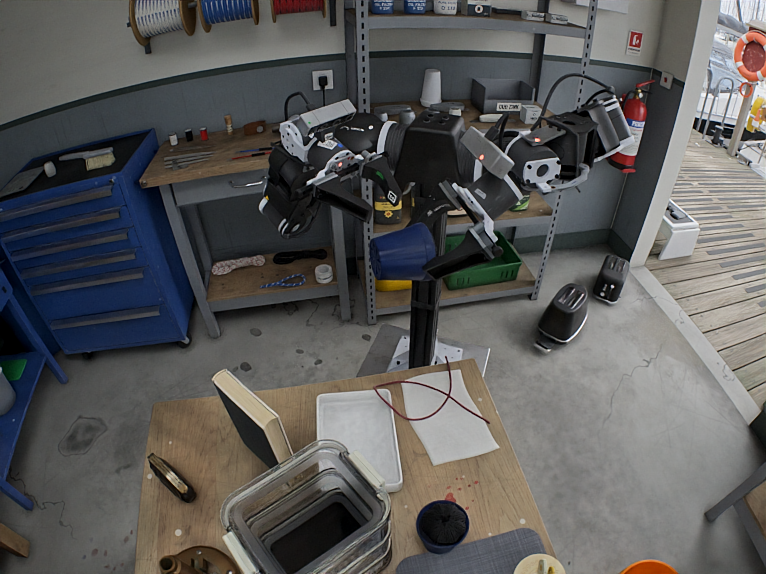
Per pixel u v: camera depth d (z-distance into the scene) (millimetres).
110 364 1866
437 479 712
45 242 1368
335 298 2258
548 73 1863
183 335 1828
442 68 1770
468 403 835
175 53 1471
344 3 1481
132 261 1531
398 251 551
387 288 2132
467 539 627
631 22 1730
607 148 570
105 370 1835
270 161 731
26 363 1563
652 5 1675
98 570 1122
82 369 1828
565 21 1388
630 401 1739
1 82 1267
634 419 1666
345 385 869
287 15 1492
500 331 2082
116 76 1452
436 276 565
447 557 602
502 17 1361
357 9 1207
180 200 1546
